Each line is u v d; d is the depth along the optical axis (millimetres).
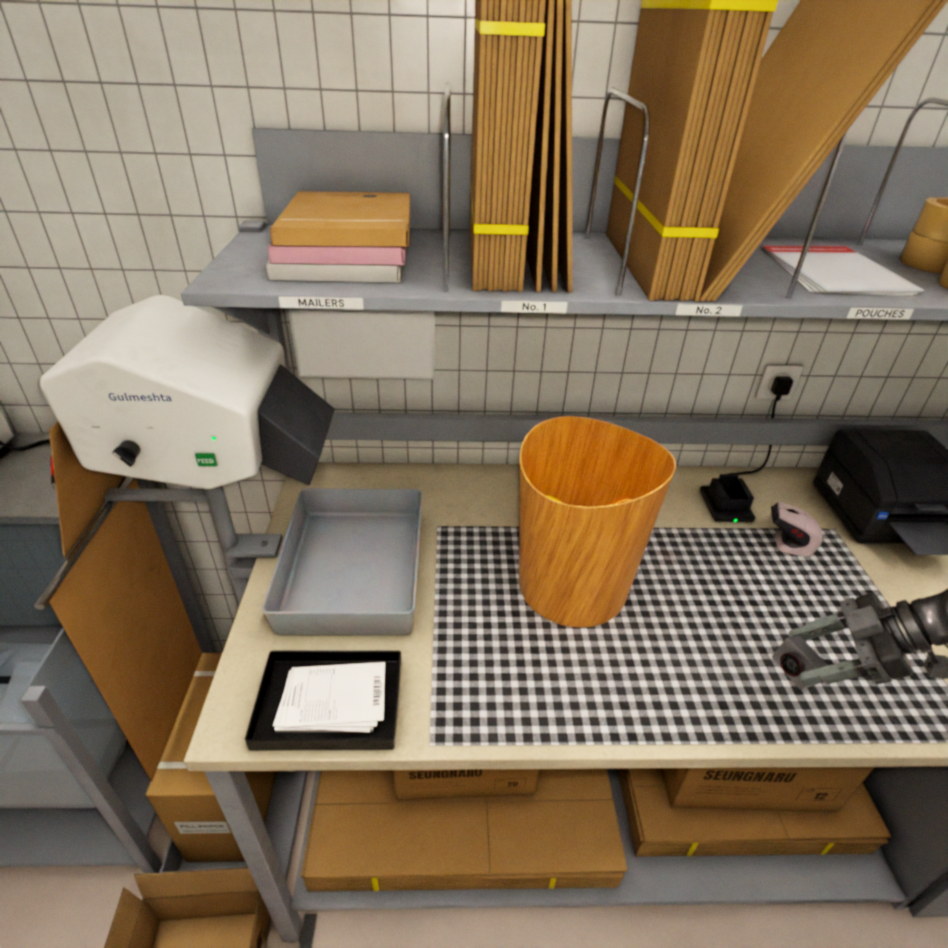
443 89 1048
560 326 1311
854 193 1151
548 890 1430
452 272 984
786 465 1547
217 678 1021
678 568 1252
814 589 1217
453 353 1343
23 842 1529
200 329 1013
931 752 953
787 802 1475
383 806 1483
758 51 729
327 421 1095
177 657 1498
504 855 1405
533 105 779
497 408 1429
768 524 1371
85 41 997
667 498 1434
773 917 1546
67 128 1071
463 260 1032
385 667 1043
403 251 921
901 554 1306
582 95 1057
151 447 946
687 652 1088
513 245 884
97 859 1504
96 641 1154
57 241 1184
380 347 1194
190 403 901
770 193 846
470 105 1063
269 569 1220
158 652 1400
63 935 1475
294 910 1422
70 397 890
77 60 1012
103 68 1020
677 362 1368
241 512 1602
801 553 1286
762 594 1202
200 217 1163
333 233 894
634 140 992
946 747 961
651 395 1417
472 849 1413
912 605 808
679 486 1472
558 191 840
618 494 1177
